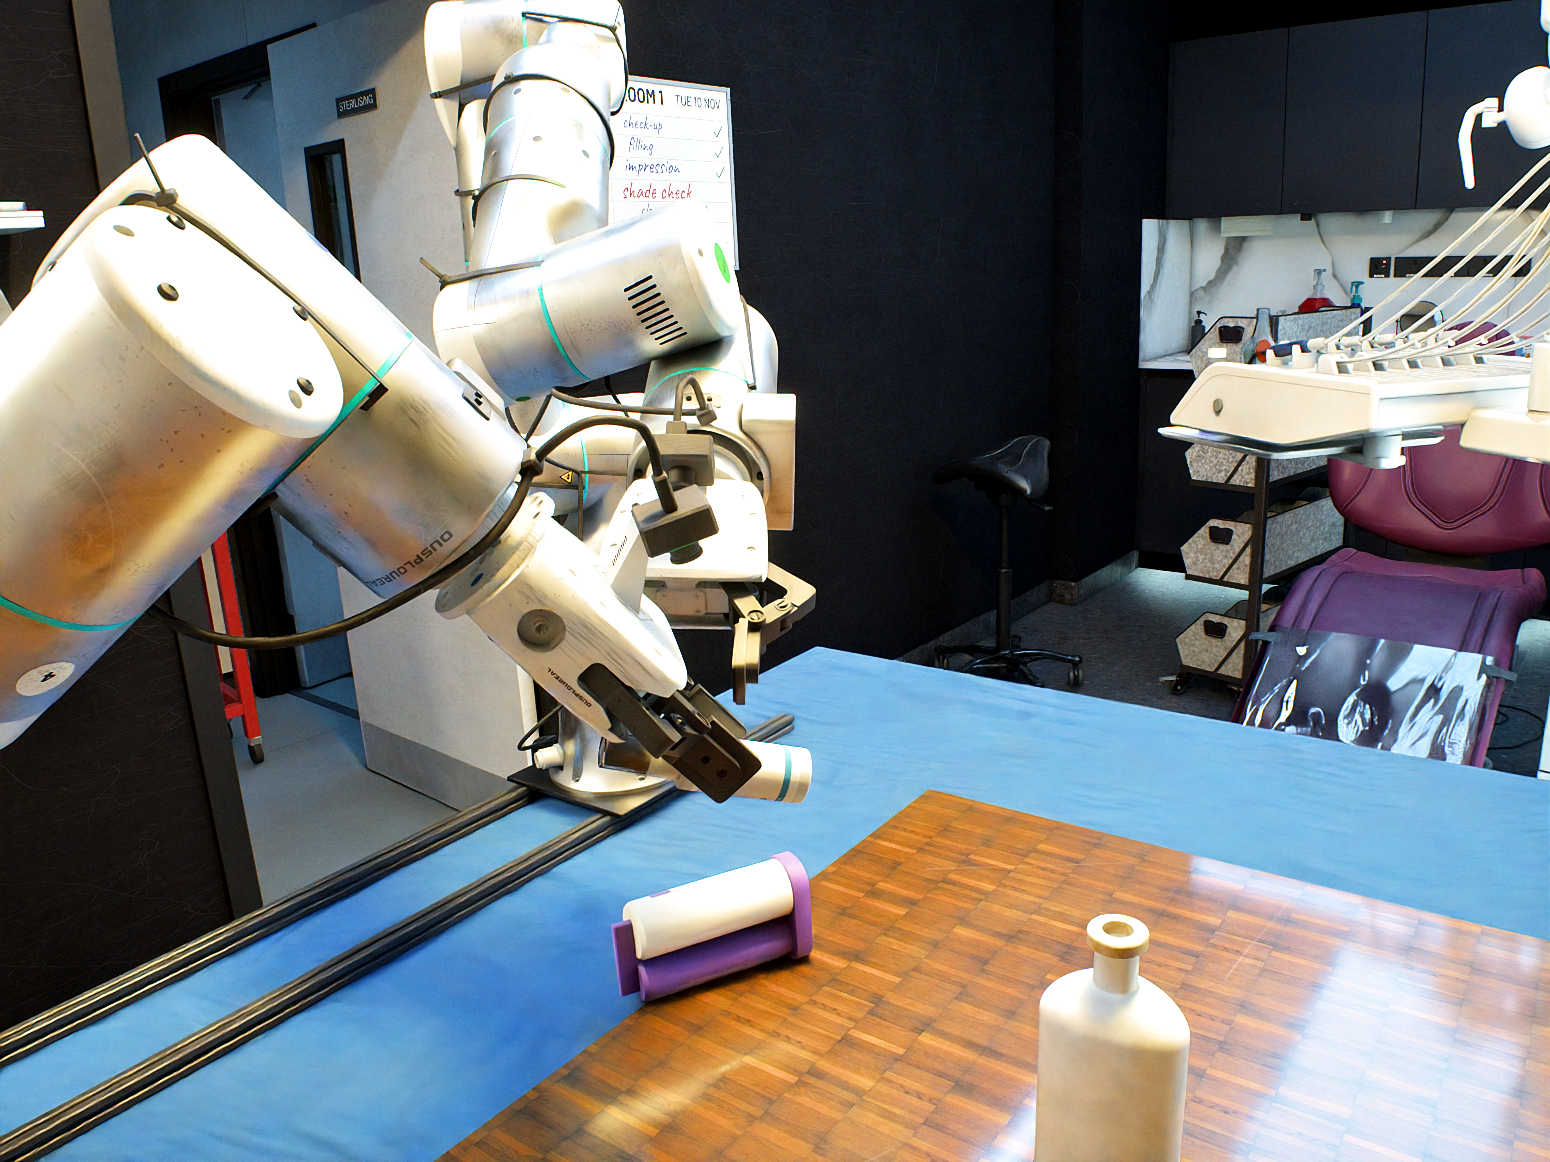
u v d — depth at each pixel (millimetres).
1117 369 4882
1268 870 1099
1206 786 1280
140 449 360
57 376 351
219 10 3339
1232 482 3538
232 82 3459
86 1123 810
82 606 392
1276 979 928
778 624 682
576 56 971
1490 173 4265
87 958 1989
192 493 379
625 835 1234
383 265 2835
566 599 512
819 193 3326
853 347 3558
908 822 1229
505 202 861
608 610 524
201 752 2099
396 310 2842
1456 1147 737
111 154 1837
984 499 4345
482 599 514
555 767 1315
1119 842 1164
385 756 3418
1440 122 4328
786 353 3306
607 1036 902
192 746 2097
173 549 396
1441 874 1071
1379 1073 812
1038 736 1438
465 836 1247
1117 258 4739
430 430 481
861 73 3406
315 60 2831
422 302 2762
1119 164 4641
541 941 1042
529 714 2906
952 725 1485
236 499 396
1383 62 4398
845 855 1167
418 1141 798
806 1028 902
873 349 3644
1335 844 1139
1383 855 1112
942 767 1364
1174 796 1261
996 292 4212
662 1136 793
